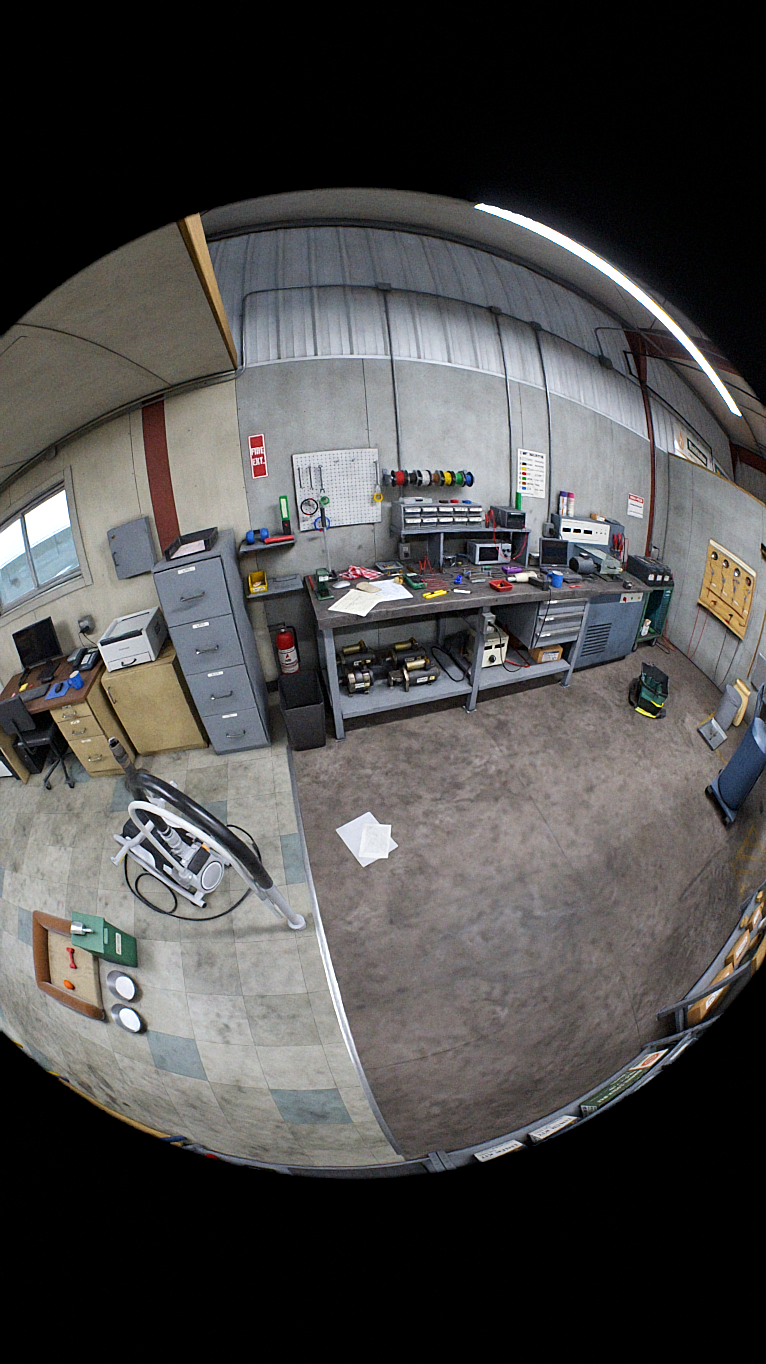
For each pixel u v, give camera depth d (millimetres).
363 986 1133
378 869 1643
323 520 1839
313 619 2591
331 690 2151
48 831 1675
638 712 2306
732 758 1267
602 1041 463
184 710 2161
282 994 1094
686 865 1150
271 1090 576
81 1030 469
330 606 1945
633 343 1012
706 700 2252
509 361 1591
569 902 1300
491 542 2367
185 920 1375
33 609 1871
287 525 2074
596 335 1165
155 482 1743
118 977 973
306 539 2240
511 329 1364
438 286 1082
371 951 1283
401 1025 942
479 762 2150
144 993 945
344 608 1911
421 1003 1031
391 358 1553
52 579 1919
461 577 2190
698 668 2683
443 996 1046
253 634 2511
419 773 2127
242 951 1271
